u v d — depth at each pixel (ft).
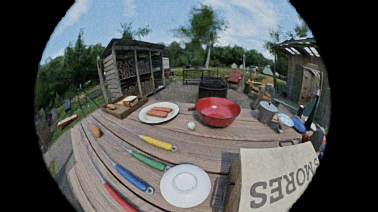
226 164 0.706
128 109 1.740
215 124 1.112
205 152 0.895
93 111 7.678
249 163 0.402
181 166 0.521
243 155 0.477
